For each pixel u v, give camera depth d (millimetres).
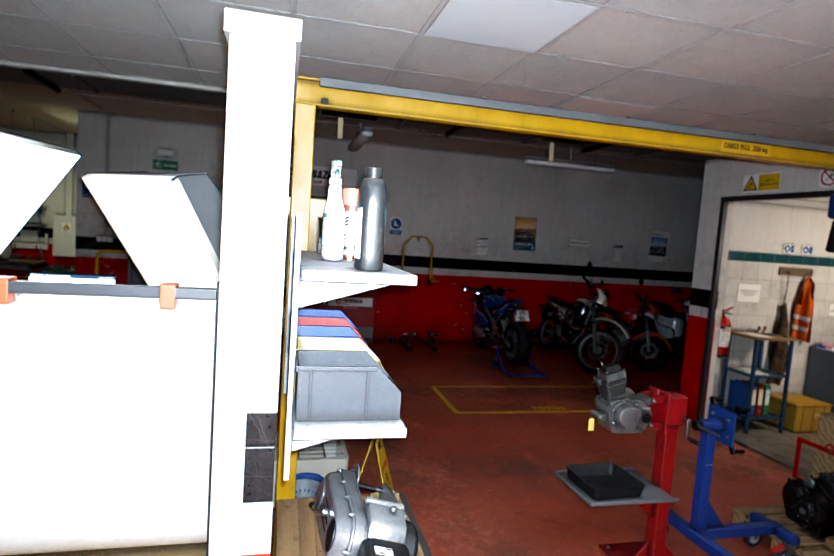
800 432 5771
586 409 6089
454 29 2467
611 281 10084
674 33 2359
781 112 3511
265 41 1020
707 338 5662
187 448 1532
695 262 5882
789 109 3427
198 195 2138
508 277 9597
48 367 1430
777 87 3000
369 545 1469
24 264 9706
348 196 1551
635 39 2455
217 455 1072
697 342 5798
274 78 1030
